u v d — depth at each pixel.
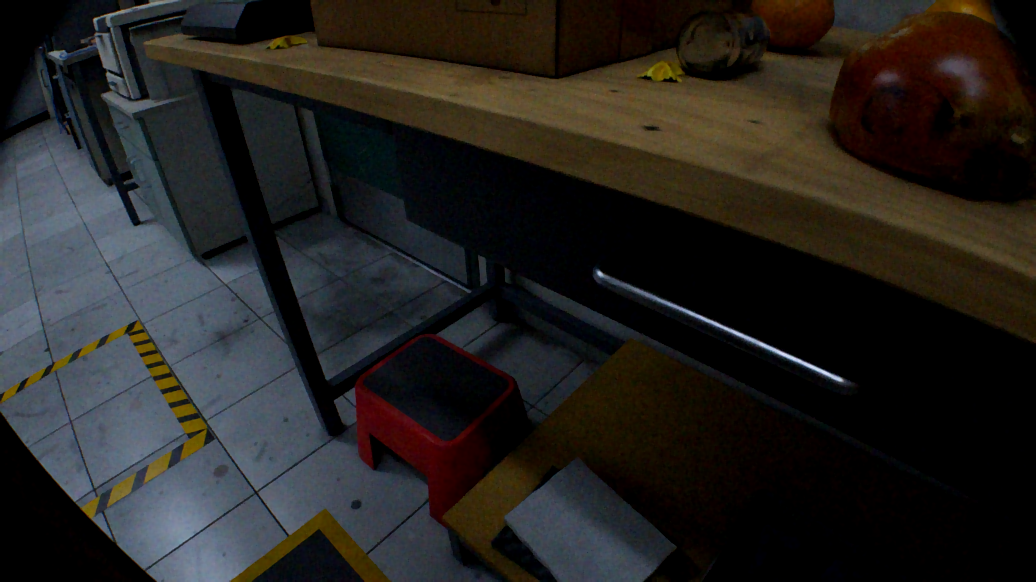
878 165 0.187
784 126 0.224
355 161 1.745
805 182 0.170
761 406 1.020
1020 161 0.154
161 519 0.961
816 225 0.167
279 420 1.192
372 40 0.381
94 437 1.125
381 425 0.969
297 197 1.980
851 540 0.704
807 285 0.234
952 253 0.141
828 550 0.744
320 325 1.493
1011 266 0.130
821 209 0.164
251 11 0.468
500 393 0.971
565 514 0.783
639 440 0.955
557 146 0.228
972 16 0.159
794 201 0.169
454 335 1.453
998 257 0.132
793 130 0.220
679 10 0.382
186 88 1.567
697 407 1.021
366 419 1.001
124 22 1.398
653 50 0.375
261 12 0.476
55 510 0.126
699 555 0.768
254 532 0.953
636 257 0.297
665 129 0.216
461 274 1.623
